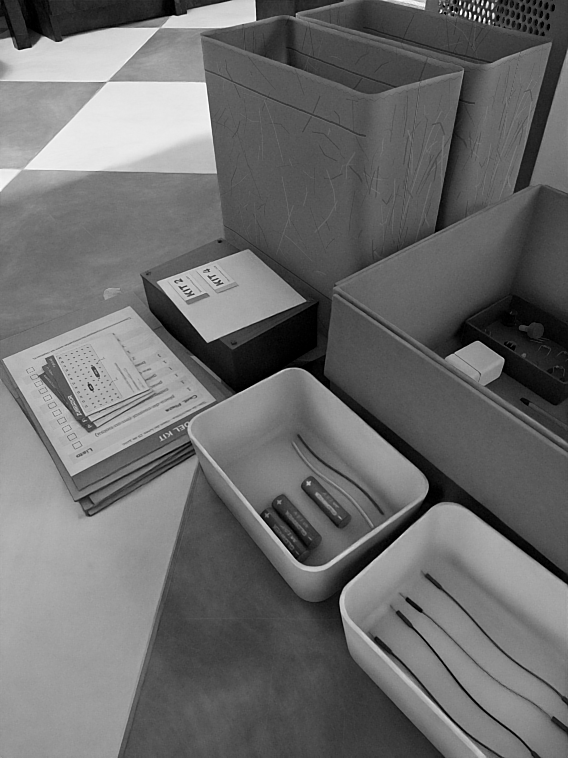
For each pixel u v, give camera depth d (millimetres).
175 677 399
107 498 498
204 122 1099
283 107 529
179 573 453
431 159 522
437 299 566
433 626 415
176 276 632
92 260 772
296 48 635
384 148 481
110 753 367
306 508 488
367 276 474
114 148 1026
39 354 621
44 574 455
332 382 529
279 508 474
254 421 522
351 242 533
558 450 341
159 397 570
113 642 416
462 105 520
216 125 632
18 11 1425
